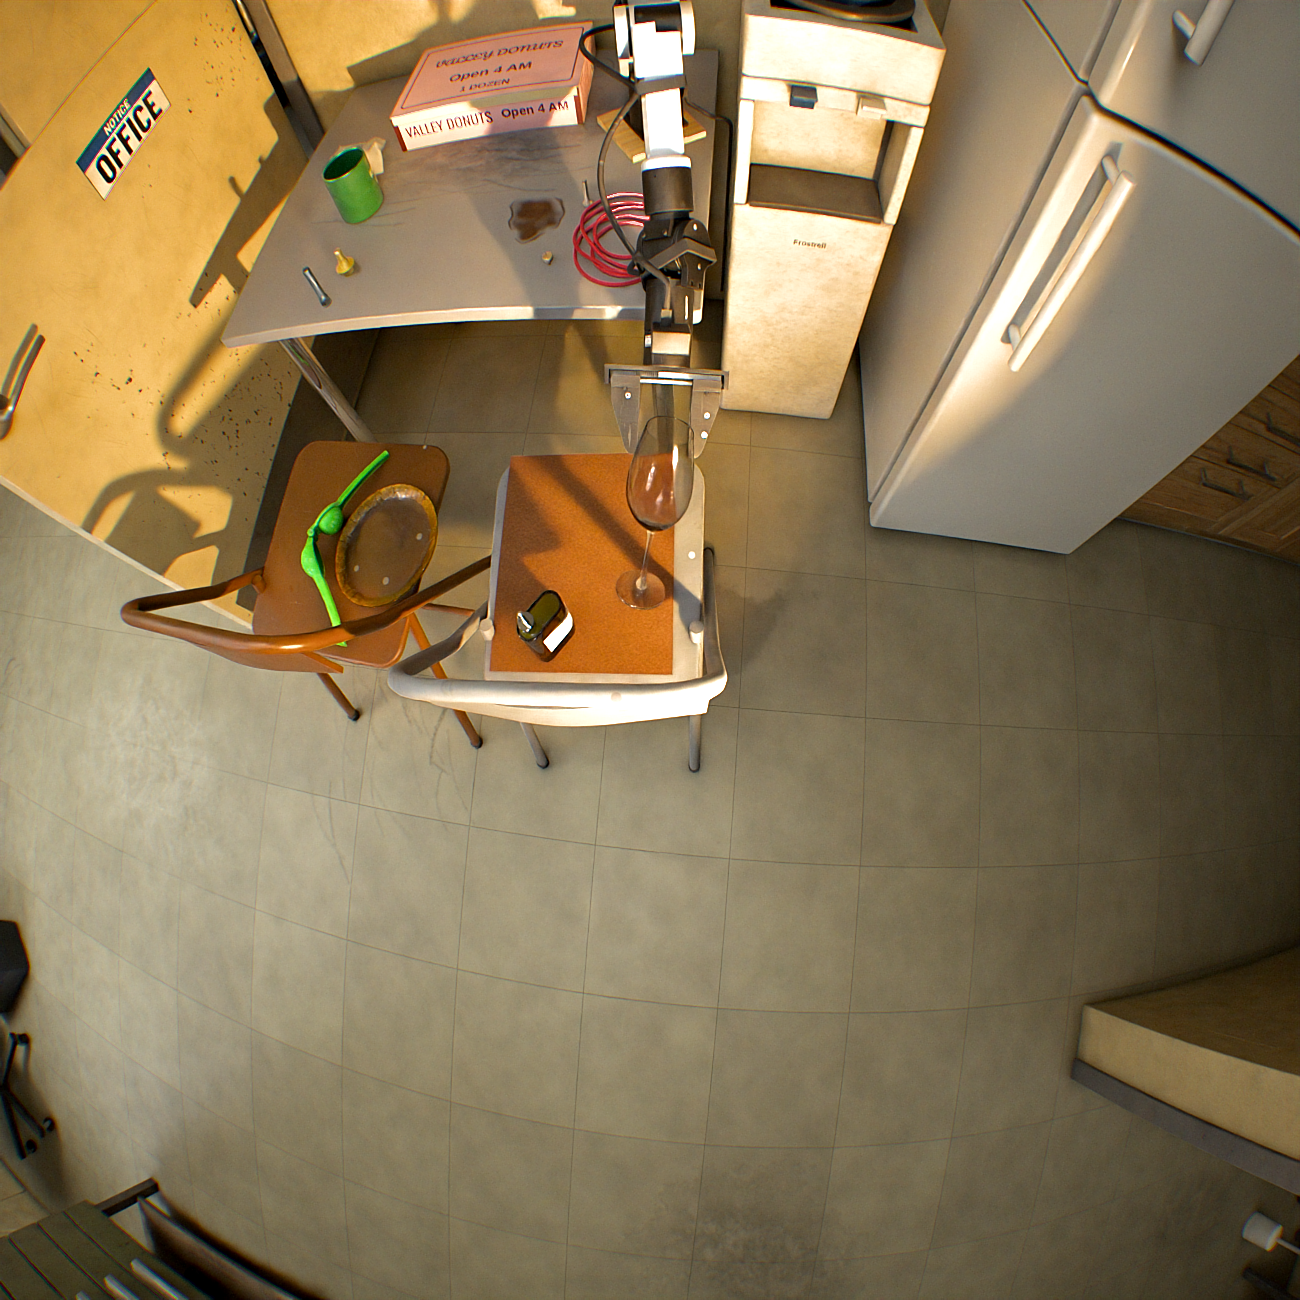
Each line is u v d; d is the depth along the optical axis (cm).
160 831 131.7
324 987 122.4
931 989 119.3
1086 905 121.3
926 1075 114.3
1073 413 89.5
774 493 149.0
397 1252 104.3
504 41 87.2
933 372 99.2
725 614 141.9
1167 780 127.1
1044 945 119.8
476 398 159.0
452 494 152.0
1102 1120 106.1
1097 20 36.1
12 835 130.1
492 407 158.0
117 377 74.2
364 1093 115.9
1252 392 68.8
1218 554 142.0
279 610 97.2
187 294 87.4
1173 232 51.0
